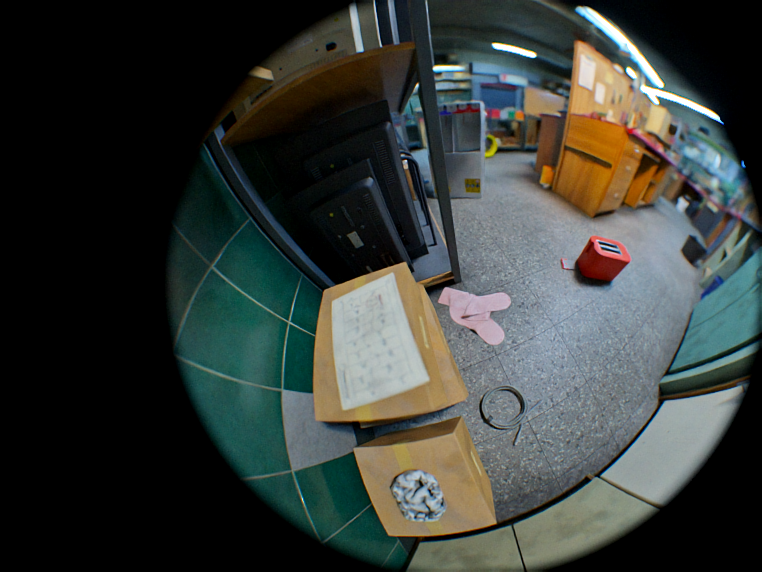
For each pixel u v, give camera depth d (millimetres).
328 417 203
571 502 160
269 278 263
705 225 1060
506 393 519
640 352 506
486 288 803
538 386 520
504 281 821
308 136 249
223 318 104
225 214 112
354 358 286
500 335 657
